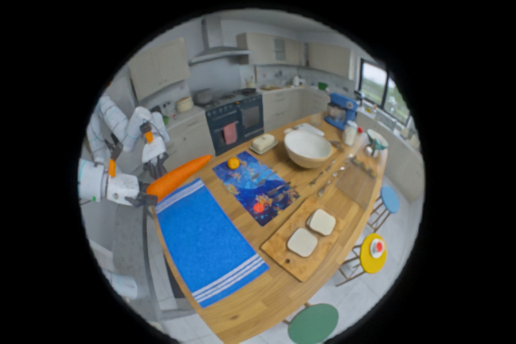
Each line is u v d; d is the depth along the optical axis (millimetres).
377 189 647
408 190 1261
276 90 2085
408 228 1004
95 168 160
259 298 399
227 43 1444
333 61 1551
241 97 1901
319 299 903
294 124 1170
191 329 703
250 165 853
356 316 585
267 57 1768
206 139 1952
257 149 919
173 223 629
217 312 354
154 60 854
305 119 1241
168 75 1160
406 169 1215
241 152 941
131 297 299
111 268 984
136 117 383
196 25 885
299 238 522
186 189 769
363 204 602
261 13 839
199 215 656
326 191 691
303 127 1095
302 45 1755
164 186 348
